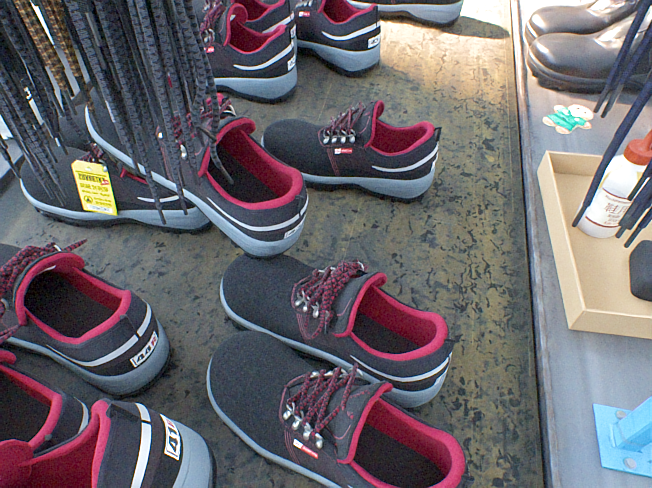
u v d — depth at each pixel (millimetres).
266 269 605
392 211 768
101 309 613
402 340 594
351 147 724
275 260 615
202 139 356
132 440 352
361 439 520
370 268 697
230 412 512
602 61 934
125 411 353
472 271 697
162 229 724
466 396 581
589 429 560
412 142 774
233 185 617
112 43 265
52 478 419
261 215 521
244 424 507
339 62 987
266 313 582
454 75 1012
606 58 931
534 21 1037
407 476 497
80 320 603
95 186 676
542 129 904
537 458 539
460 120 917
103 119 577
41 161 363
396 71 1018
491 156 854
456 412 569
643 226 279
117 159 616
